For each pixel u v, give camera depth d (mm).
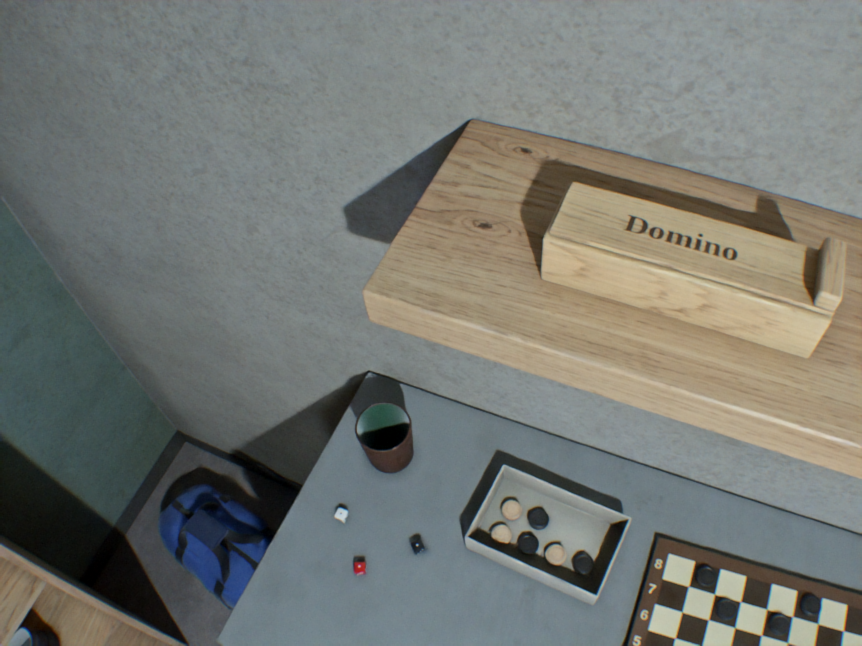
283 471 1898
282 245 960
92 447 1724
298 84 696
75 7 731
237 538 1646
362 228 851
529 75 574
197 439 2035
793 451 451
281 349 1242
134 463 1909
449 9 553
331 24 615
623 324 488
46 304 1452
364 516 1003
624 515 923
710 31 471
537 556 944
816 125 489
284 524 1004
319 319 1088
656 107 545
